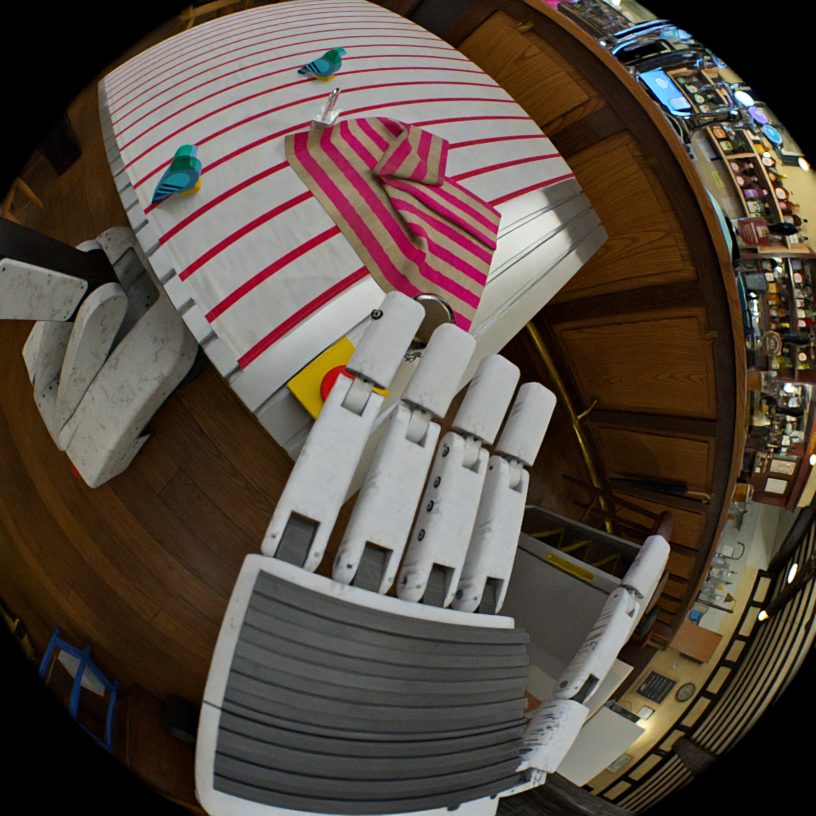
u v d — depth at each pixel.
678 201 0.448
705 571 1.082
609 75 0.258
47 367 0.276
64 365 0.271
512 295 0.408
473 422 0.094
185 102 0.142
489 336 0.392
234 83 0.170
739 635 1.338
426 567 0.073
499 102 0.387
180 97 0.131
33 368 0.241
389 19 0.230
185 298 0.226
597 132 0.473
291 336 0.283
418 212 0.323
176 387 0.629
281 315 0.275
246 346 0.262
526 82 0.458
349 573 0.065
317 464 0.071
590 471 1.458
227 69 0.148
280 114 0.226
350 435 0.077
